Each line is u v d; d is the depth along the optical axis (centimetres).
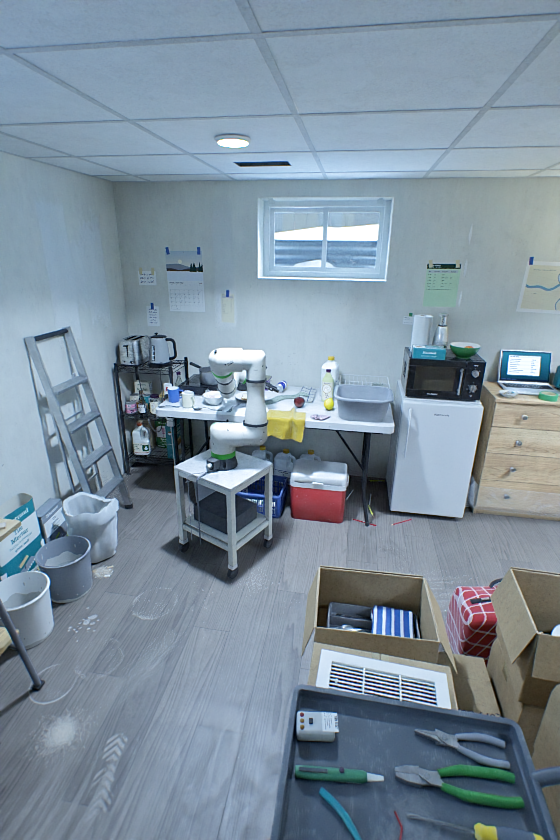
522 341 302.5
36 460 256.3
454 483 289.5
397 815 72.7
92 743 163.7
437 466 287.4
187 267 323.9
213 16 87.2
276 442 361.8
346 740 83.9
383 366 324.9
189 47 100.8
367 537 283.0
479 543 278.7
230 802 146.9
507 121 154.8
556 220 274.6
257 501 300.0
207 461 240.1
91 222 291.6
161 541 276.5
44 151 214.5
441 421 276.4
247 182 297.1
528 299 292.7
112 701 178.9
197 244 317.0
